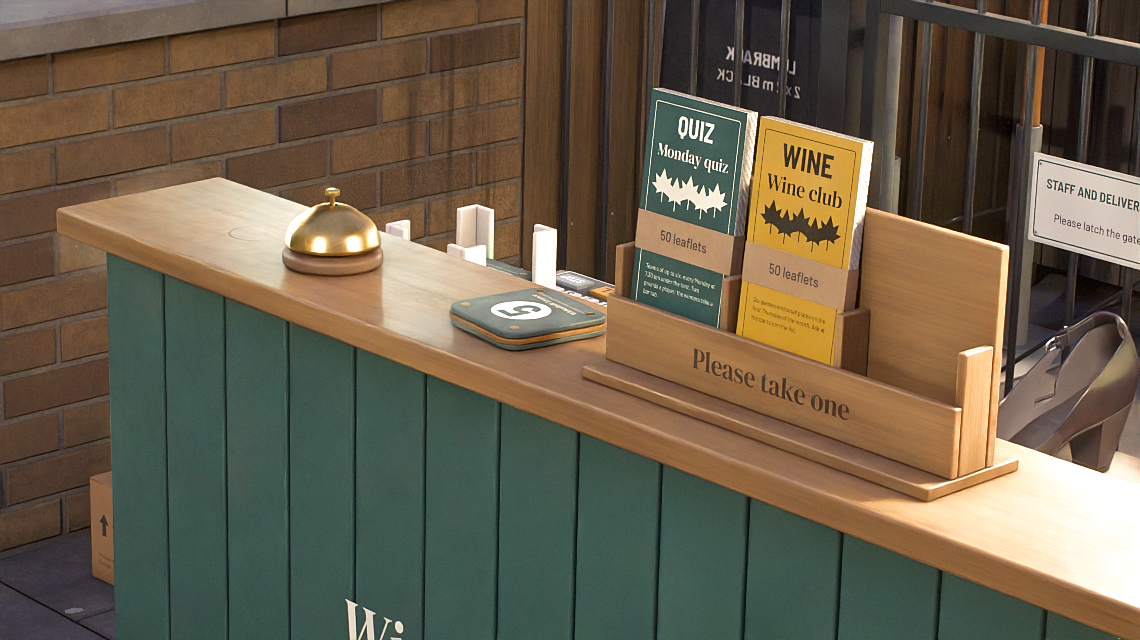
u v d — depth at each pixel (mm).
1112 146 6165
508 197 5444
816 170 2108
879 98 4778
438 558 2421
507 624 2371
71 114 4731
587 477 2265
